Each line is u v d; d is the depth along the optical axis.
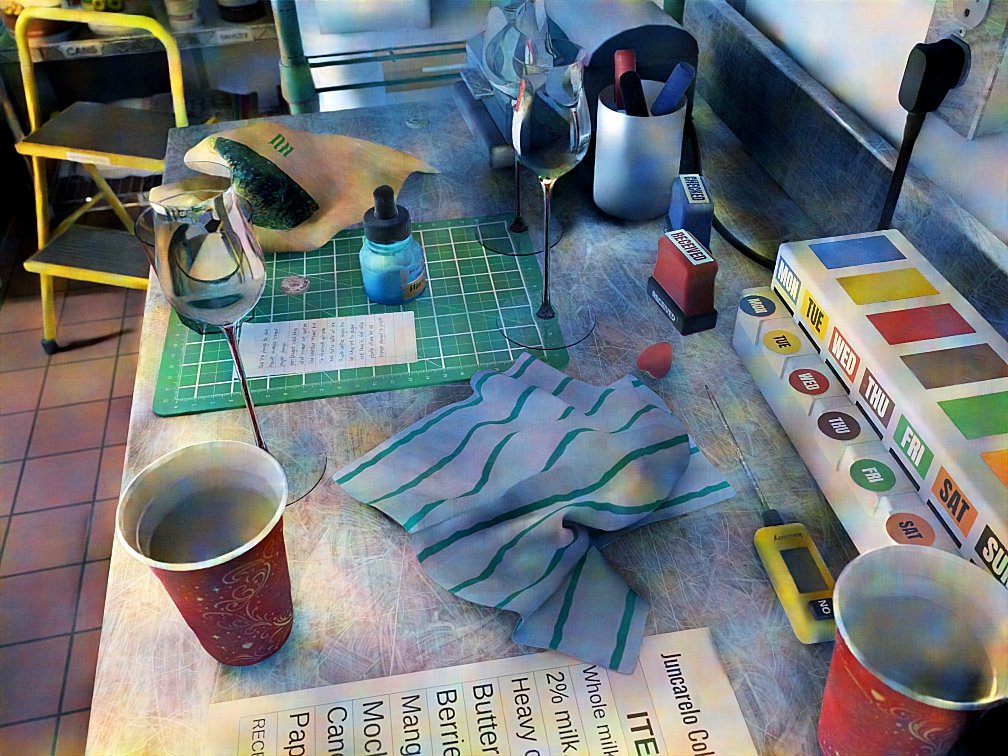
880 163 0.700
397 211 0.699
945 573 0.409
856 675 0.384
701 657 0.491
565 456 0.569
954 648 0.419
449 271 0.763
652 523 0.562
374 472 0.595
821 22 0.804
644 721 0.464
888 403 0.526
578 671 0.486
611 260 0.778
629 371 0.669
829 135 0.766
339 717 0.469
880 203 0.708
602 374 0.667
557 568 0.524
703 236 0.743
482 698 0.475
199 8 2.129
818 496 0.576
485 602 0.502
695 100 1.011
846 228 0.762
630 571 0.535
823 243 0.632
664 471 0.572
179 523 0.476
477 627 0.508
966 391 0.517
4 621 1.577
